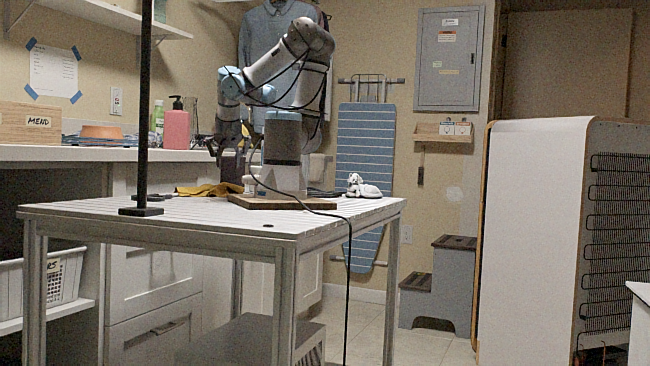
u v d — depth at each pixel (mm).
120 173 1554
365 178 3384
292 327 938
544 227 2158
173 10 2680
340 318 3112
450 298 2882
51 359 1611
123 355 1615
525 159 2255
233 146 1603
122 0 2357
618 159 2114
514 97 4110
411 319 2960
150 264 1714
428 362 2507
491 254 2426
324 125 3550
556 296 2100
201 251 968
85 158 1398
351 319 3103
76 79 2151
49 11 2017
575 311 2038
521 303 2261
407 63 3343
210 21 2978
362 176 3390
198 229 962
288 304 917
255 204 1210
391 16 3366
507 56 4115
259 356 1375
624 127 2135
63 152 1332
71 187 1558
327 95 3259
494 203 2415
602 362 2225
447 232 3297
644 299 1298
